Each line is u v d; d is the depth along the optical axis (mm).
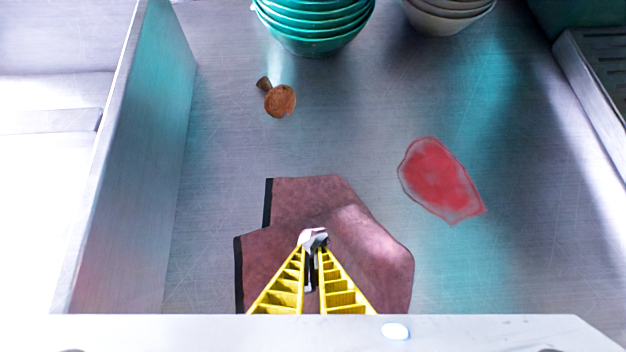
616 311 263
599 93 335
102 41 333
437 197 308
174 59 313
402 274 257
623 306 265
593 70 348
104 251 189
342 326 54
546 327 54
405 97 364
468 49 401
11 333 246
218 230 291
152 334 52
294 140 337
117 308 199
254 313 100
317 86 371
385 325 54
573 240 290
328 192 298
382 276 266
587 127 348
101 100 350
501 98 365
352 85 372
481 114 354
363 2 307
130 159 223
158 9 281
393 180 316
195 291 267
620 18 374
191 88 358
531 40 409
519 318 57
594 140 340
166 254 273
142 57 248
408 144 335
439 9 345
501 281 273
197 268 276
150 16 265
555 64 390
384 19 425
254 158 326
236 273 270
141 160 238
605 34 373
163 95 283
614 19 374
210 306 262
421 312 261
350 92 367
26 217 289
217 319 56
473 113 355
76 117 210
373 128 344
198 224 294
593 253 285
